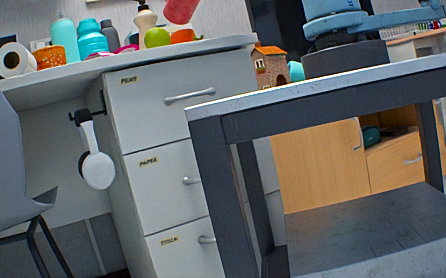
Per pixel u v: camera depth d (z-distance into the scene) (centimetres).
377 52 58.5
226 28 157.8
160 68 87.5
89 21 108.4
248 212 96.1
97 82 91.4
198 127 44.8
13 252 118.6
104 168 80.6
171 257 87.1
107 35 122.5
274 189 99.6
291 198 117.3
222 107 44.2
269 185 99.0
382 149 138.1
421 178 147.2
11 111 61.4
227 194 45.2
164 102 87.5
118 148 84.9
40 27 125.5
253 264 45.9
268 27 145.4
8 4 119.9
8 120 61.1
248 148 90.3
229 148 47.0
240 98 43.9
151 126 86.3
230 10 158.9
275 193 99.7
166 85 88.0
